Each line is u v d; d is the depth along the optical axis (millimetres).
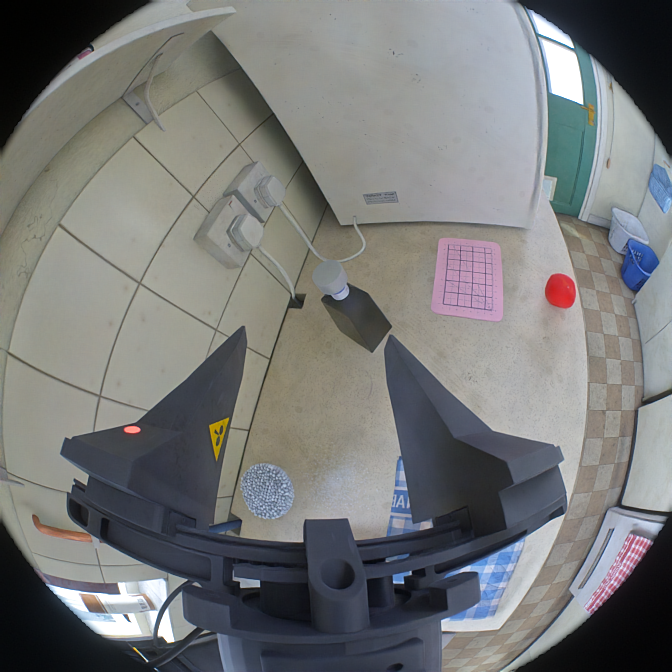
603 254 941
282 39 155
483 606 159
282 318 539
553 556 505
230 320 408
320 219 630
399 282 466
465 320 388
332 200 492
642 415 454
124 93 113
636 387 603
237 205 335
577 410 249
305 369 472
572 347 286
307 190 558
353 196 468
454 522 53
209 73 222
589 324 909
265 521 376
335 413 416
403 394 94
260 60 193
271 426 452
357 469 364
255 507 315
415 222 509
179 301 314
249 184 347
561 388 276
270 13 99
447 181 363
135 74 89
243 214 327
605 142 400
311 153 382
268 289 488
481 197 364
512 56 87
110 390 221
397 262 485
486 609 150
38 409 117
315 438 412
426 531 51
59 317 152
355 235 559
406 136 304
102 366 211
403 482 324
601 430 683
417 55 157
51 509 86
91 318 194
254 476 337
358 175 412
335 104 274
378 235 533
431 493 72
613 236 837
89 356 194
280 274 515
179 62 157
